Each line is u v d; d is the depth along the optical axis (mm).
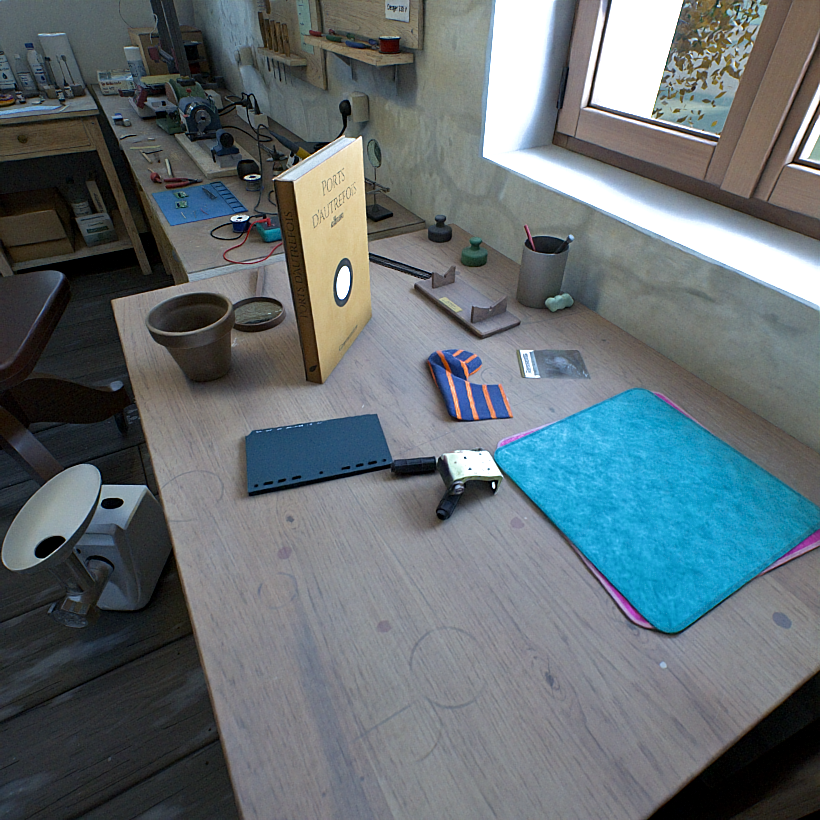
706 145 827
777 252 726
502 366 777
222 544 543
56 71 2520
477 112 1023
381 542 545
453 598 497
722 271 696
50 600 1405
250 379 753
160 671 1265
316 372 732
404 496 591
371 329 853
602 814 373
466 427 677
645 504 577
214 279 983
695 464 621
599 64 970
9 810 1060
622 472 612
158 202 1420
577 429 667
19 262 2556
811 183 720
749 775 770
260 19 1761
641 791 383
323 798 380
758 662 453
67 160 2853
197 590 503
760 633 472
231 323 709
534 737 409
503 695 432
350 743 406
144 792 1082
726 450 639
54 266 2899
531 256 852
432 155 1217
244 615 484
